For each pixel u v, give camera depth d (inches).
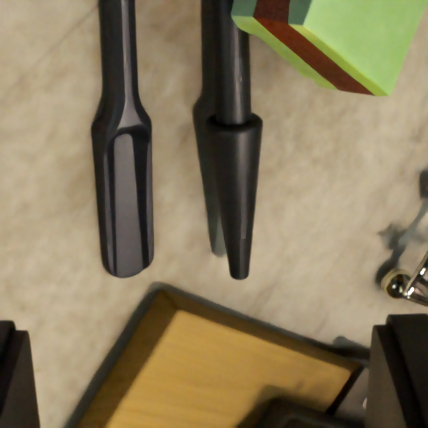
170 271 14.74
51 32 12.32
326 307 16.52
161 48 13.12
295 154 14.88
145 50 13.03
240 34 12.93
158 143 13.72
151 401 14.69
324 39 11.90
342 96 14.82
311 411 16.05
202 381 14.98
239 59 13.06
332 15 11.90
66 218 13.56
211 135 13.49
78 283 14.09
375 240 16.38
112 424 14.54
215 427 15.52
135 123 13.02
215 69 13.23
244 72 13.17
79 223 13.69
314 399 16.29
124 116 12.90
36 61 12.39
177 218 14.40
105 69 12.88
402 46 12.80
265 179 14.82
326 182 15.38
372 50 12.46
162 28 13.00
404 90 15.32
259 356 15.29
